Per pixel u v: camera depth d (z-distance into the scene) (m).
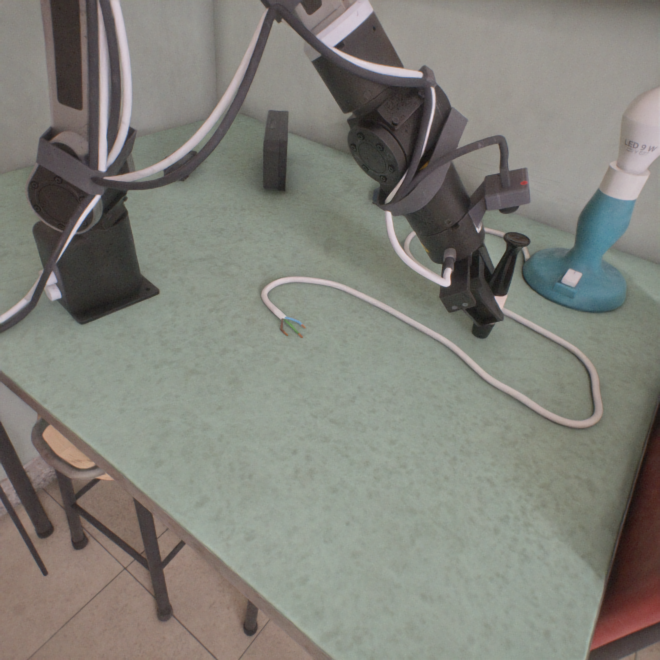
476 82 0.769
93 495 1.184
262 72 0.992
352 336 0.547
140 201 0.732
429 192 0.432
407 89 0.399
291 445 0.430
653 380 0.538
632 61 0.651
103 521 1.139
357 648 0.320
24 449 1.098
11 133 0.800
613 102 0.681
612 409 0.500
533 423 0.476
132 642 0.968
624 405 0.506
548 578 0.365
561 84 0.706
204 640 0.980
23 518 1.129
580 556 0.380
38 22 0.768
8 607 0.999
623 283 0.641
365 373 0.505
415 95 0.400
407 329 0.565
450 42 0.764
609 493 0.425
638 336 0.595
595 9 0.649
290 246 0.679
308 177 0.853
